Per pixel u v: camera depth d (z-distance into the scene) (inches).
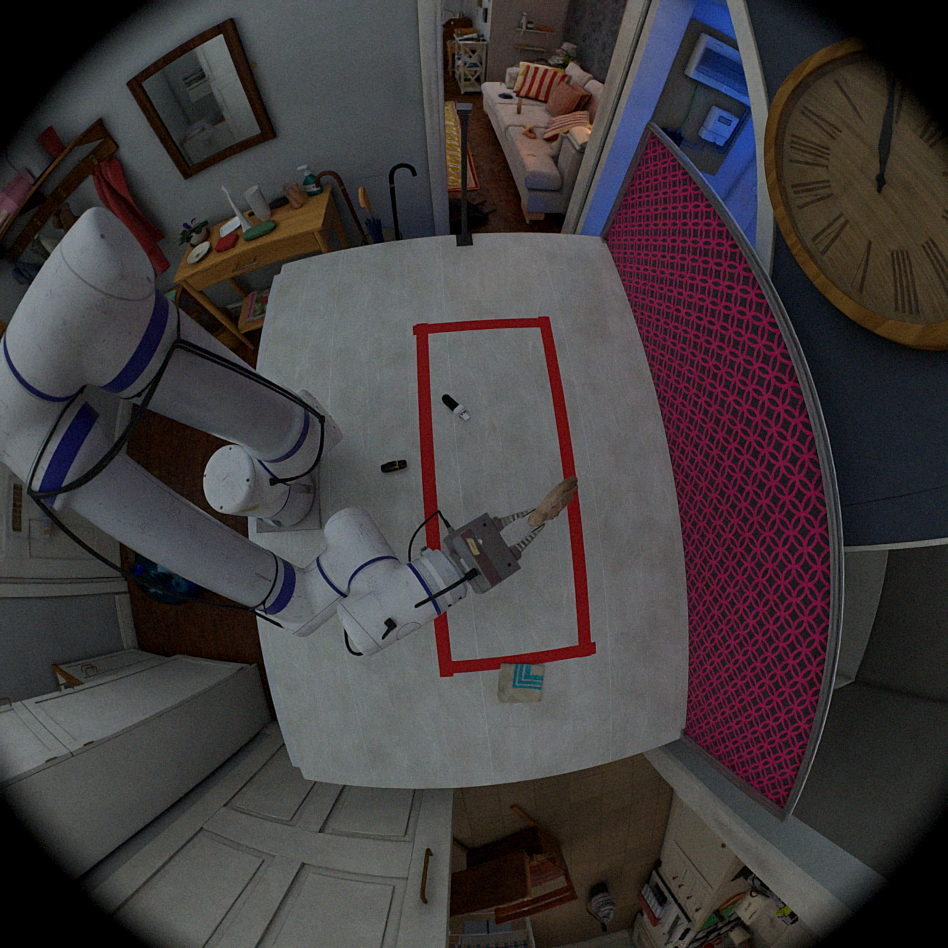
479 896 26.47
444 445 38.11
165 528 11.68
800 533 19.32
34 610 22.94
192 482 63.86
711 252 24.17
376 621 17.93
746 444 25.43
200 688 39.25
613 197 49.87
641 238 35.21
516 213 79.65
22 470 4.69
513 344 40.60
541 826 52.54
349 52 19.02
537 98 69.59
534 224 79.02
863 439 15.55
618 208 37.96
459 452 38.03
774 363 20.49
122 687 29.55
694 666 33.10
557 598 35.63
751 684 22.81
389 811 30.33
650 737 32.57
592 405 39.58
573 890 32.81
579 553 36.54
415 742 32.01
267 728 51.59
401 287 41.70
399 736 32.07
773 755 16.65
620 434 39.09
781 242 18.61
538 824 52.68
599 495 37.74
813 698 14.65
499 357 40.21
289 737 31.16
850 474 17.26
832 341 16.94
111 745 14.99
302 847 20.06
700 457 32.74
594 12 35.18
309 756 30.71
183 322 10.94
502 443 38.37
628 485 38.06
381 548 21.58
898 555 23.95
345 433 37.97
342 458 37.46
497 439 38.43
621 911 41.31
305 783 34.23
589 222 57.04
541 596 35.62
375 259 42.56
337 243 59.15
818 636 16.01
